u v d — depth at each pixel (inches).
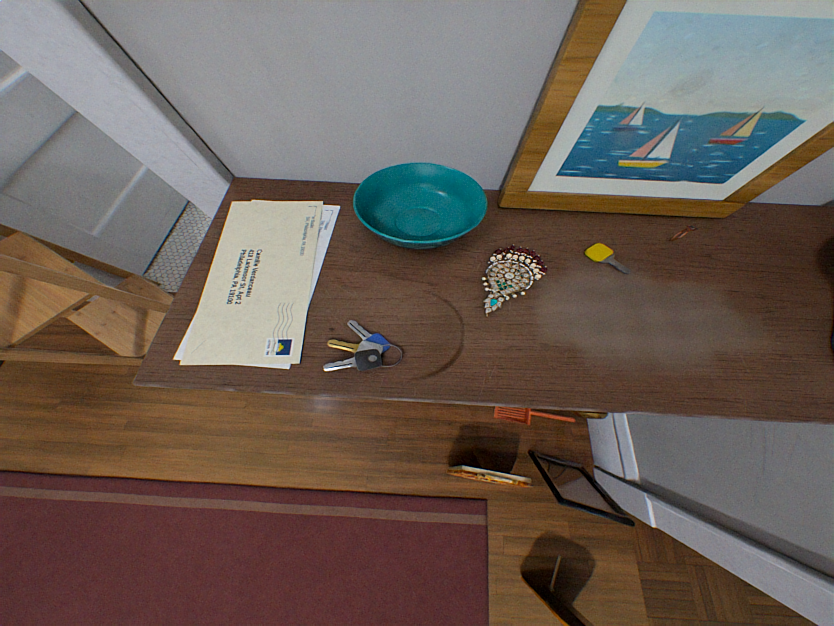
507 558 30.35
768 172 9.74
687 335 9.77
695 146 9.18
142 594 28.64
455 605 28.54
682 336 9.75
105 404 36.28
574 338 9.66
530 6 6.87
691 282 10.66
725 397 8.91
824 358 9.49
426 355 9.35
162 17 7.50
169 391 37.06
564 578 29.72
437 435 35.29
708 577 29.91
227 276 10.39
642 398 8.86
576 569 30.04
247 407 36.36
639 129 8.78
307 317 9.86
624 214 12.02
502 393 8.87
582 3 6.33
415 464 33.93
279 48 8.07
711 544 20.89
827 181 11.86
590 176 10.45
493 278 10.49
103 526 30.90
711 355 9.48
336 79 8.84
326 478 33.20
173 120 10.10
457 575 29.51
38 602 28.28
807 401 8.89
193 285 10.32
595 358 9.38
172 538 30.55
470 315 9.97
